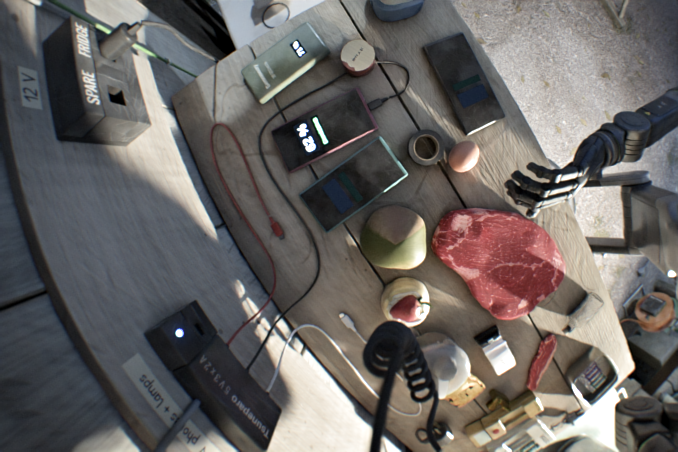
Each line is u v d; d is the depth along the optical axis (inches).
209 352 7.04
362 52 16.42
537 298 16.81
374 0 16.38
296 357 12.76
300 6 24.01
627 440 9.97
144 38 15.21
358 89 17.12
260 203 16.06
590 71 60.02
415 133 16.85
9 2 4.67
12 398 2.13
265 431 6.42
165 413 4.64
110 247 6.45
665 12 67.75
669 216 19.37
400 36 18.20
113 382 3.99
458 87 17.79
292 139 16.30
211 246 12.35
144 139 10.98
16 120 4.45
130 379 4.47
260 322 12.20
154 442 3.86
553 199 13.61
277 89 16.33
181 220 11.13
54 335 3.63
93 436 3.00
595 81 59.92
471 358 16.48
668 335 42.18
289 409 9.25
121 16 12.92
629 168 58.92
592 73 60.05
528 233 17.22
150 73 13.58
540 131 56.55
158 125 12.64
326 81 17.33
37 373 2.80
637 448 8.53
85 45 6.75
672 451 6.86
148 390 4.70
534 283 16.85
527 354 16.96
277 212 16.14
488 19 57.84
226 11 23.09
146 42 15.34
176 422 4.62
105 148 8.11
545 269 17.07
